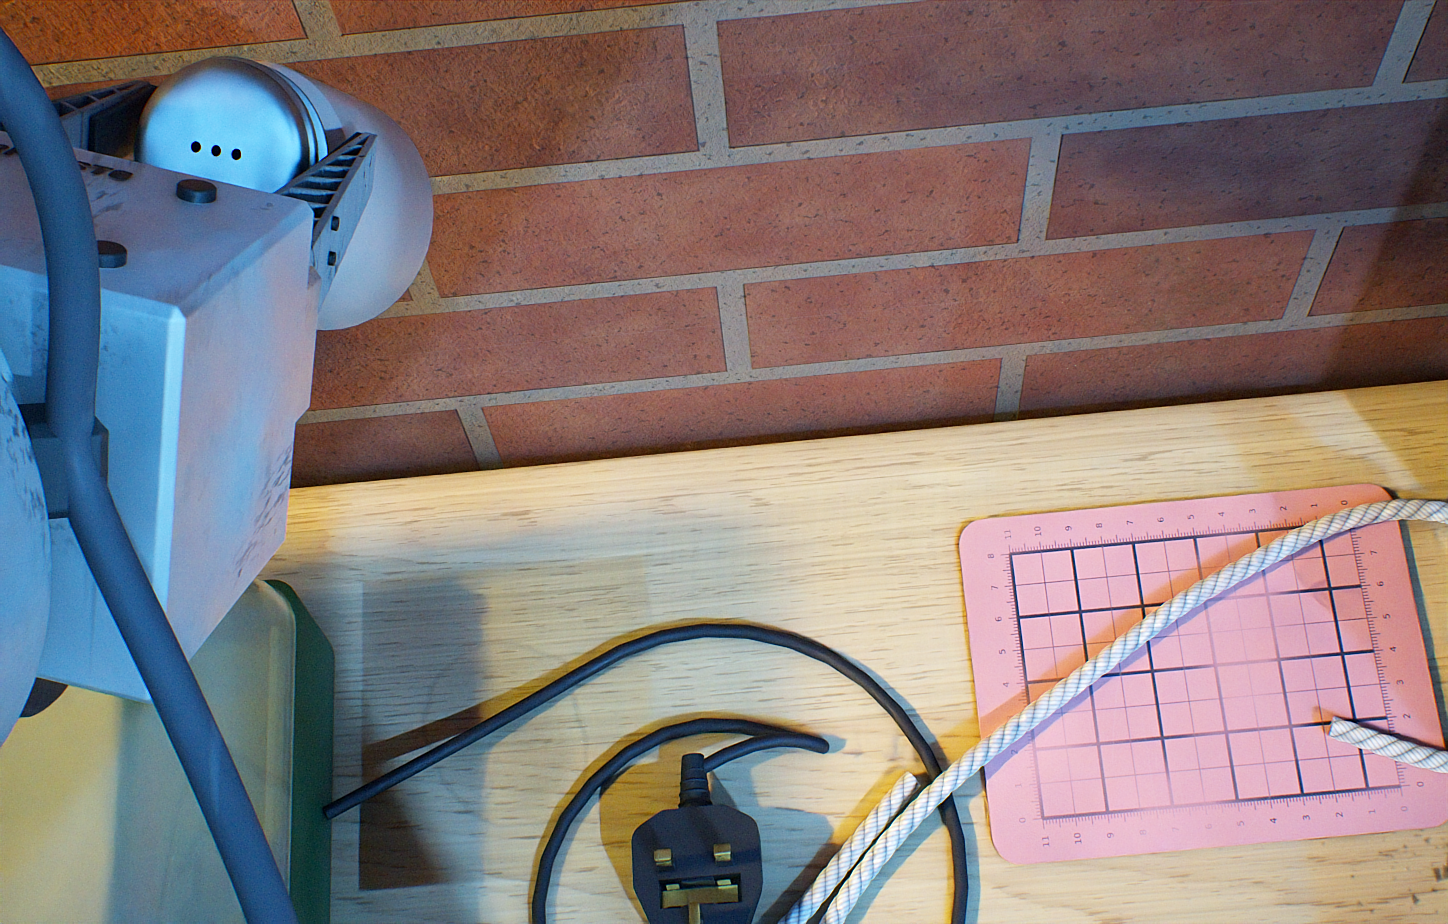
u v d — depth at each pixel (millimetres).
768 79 614
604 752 777
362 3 568
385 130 483
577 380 780
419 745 782
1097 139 658
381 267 482
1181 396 833
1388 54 628
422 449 823
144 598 250
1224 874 746
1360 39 619
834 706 780
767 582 801
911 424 837
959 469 816
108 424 264
